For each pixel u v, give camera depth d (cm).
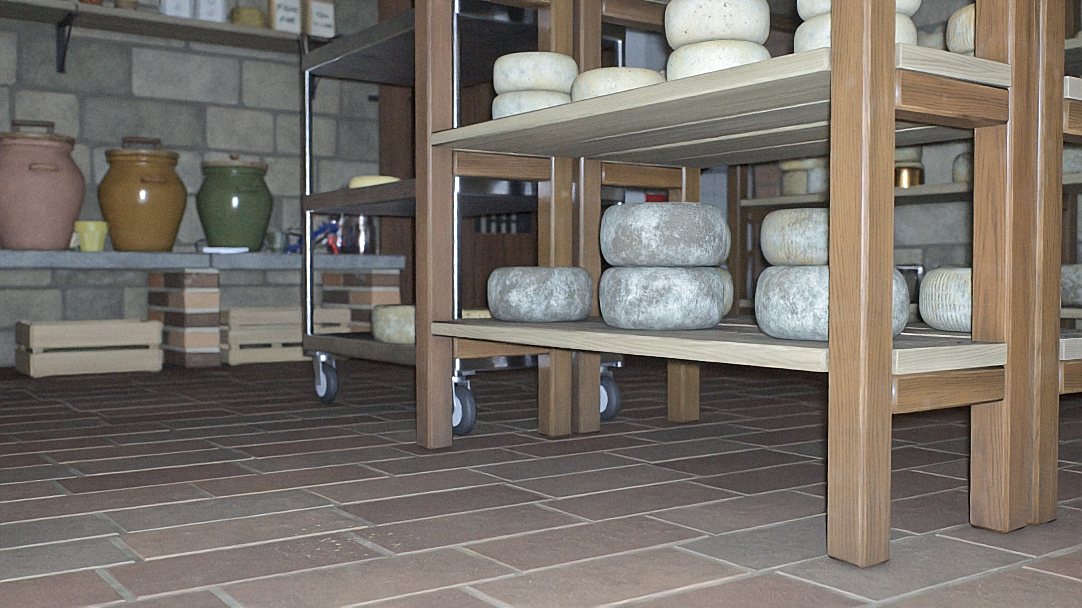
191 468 178.7
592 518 142.3
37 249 348.7
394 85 442.2
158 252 355.8
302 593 108.8
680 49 152.4
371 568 118.0
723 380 328.3
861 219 116.0
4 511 146.1
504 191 215.8
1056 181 137.5
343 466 180.6
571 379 214.0
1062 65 137.6
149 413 249.6
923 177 318.4
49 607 104.1
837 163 118.6
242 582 113.1
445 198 195.7
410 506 149.6
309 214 269.4
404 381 324.2
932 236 347.9
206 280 367.8
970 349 127.3
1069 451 196.3
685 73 151.2
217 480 168.1
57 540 130.1
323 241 403.9
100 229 350.4
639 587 110.7
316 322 397.5
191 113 409.3
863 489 116.9
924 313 159.4
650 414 248.3
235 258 370.4
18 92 374.8
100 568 118.4
